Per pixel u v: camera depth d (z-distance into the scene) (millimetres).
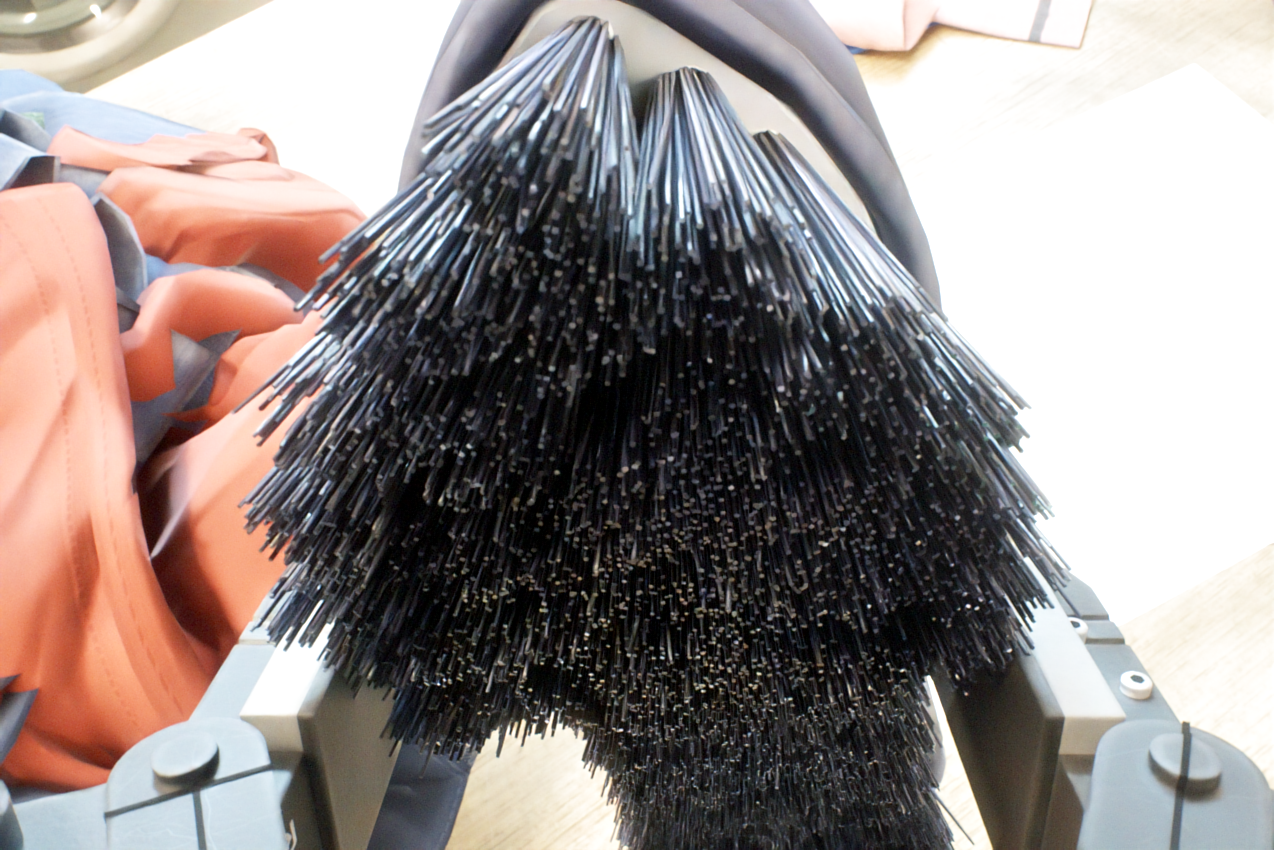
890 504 82
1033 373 429
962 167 492
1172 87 502
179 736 85
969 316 447
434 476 77
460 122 62
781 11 97
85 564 247
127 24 1614
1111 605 376
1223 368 420
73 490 253
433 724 110
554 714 106
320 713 93
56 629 243
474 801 366
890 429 72
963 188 485
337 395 75
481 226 61
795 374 71
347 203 367
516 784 367
